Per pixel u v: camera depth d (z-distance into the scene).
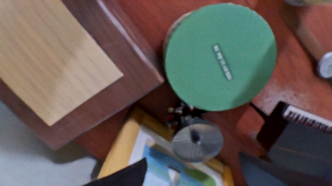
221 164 0.285
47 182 0.204
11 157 0.187
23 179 0.182
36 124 0.151
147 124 0.232
